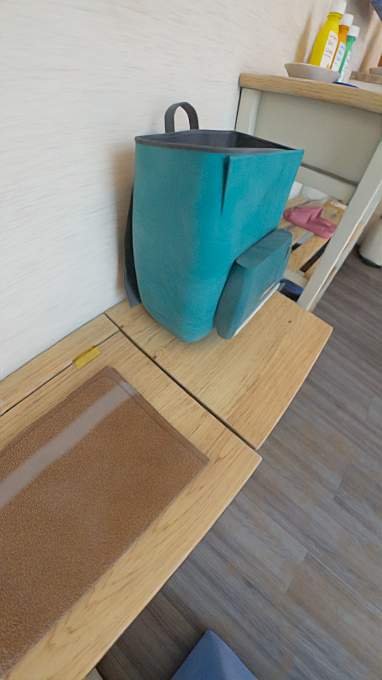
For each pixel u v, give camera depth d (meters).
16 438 0.286
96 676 0.348
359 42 0.505
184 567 0.518
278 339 0.452
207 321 0.359
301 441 0.763
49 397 0.340
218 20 0.240
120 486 0.268
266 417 0.351
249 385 0.385
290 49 0.357
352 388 0.911
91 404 0.333
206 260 0.261
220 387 0.379
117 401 0.341
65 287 0.356
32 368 0.367
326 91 0.265
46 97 0.184
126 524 0.241
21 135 0.191
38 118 0.192
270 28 0.298
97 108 0.225
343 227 0.377
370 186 0.309
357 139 0.297
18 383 0.347
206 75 0.287
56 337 0.401
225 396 0.370
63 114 0.205
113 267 0.413
